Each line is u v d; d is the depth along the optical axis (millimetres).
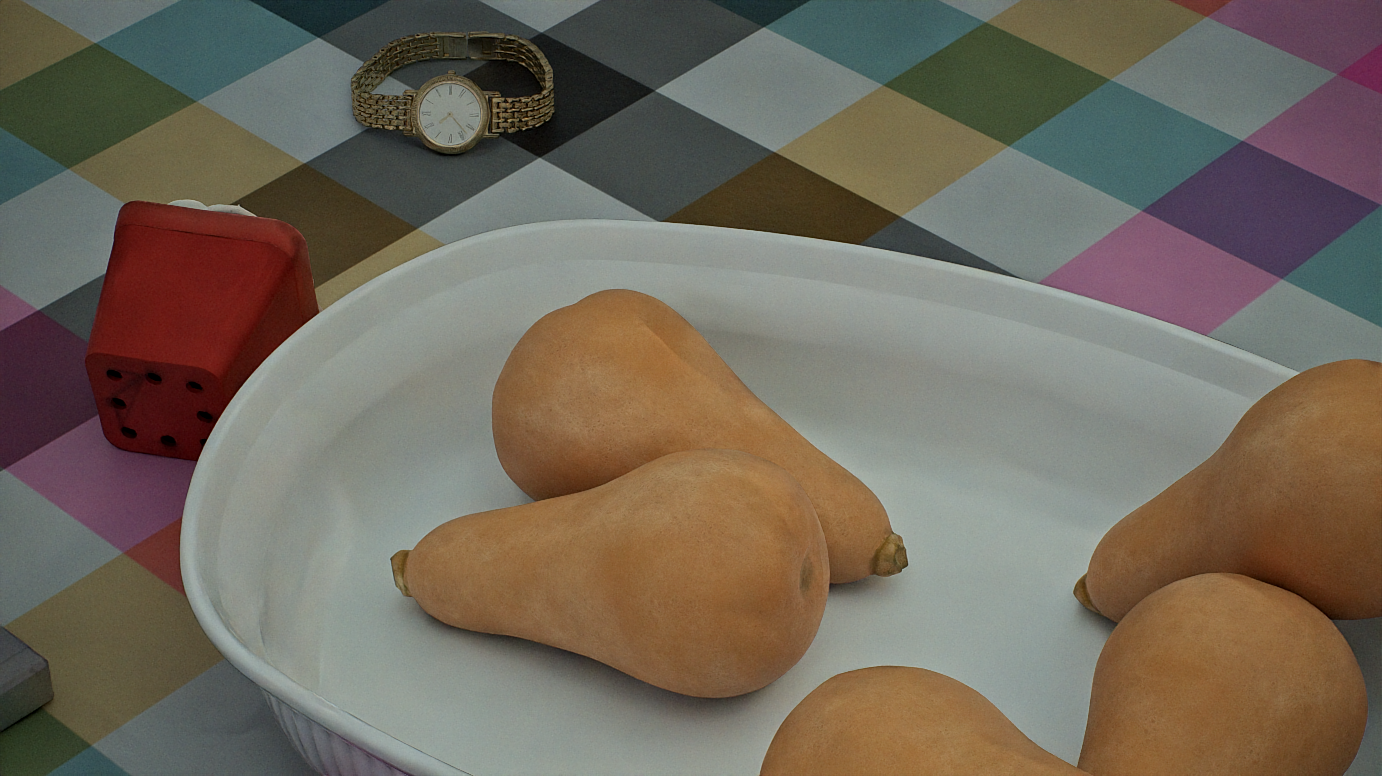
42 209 1088
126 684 908
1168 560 866
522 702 886
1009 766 770
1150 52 1158
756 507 849
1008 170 1101
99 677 910
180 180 1101
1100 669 834
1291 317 1035
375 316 940
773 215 1082
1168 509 868
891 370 954
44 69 1156
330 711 802
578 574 861
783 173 1101
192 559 846
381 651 902
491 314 959
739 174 1101
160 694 905
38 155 1113
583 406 897
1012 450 950
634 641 854
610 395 897
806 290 956
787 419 970
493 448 969
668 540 844
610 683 891
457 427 965
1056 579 923
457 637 906
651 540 846
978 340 942
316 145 1117
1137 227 1074
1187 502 860
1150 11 1179
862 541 904
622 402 897
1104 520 939
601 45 1165
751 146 1114
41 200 1092
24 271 1061
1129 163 1104
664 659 852
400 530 942
